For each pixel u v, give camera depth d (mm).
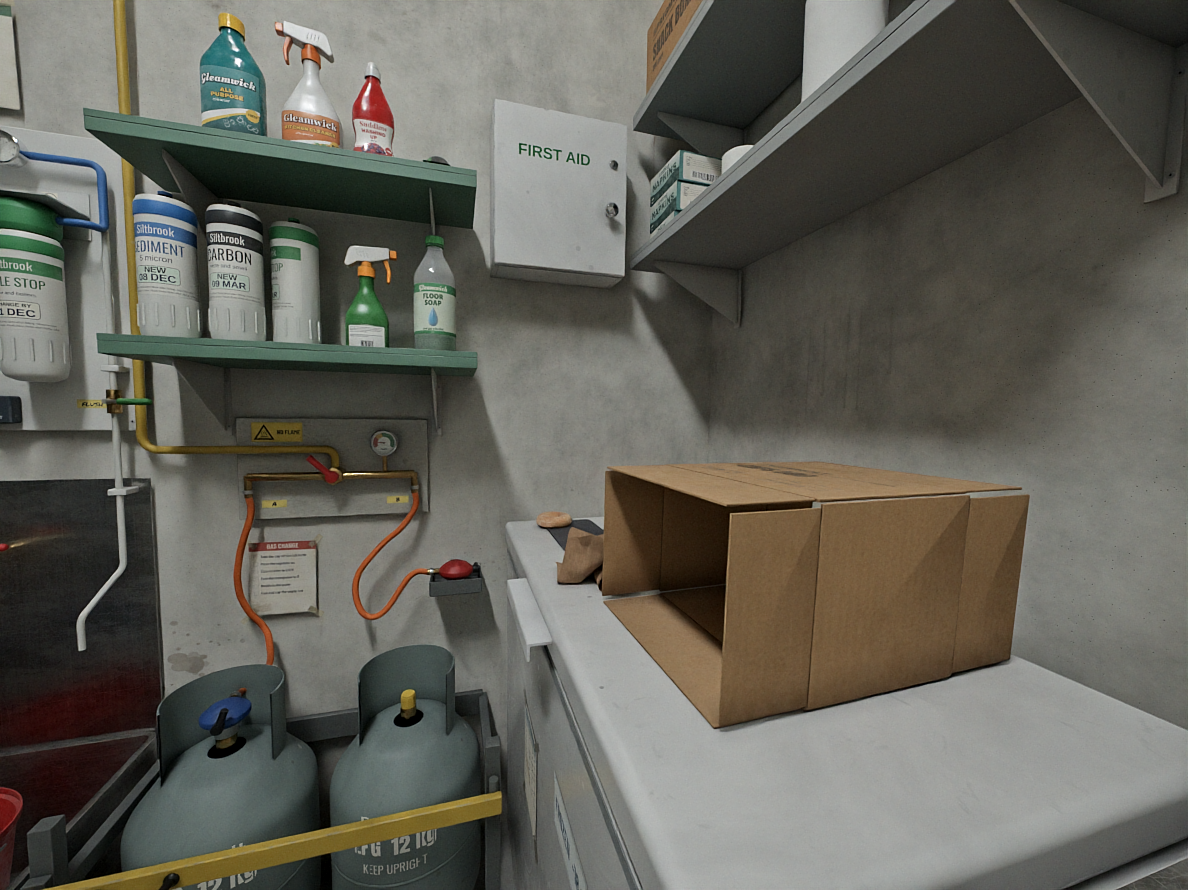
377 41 1057
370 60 1056
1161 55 465
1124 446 519
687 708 434
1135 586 511
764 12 833
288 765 907
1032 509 602
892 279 792
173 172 828
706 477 550
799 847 295
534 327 1203
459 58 1109
